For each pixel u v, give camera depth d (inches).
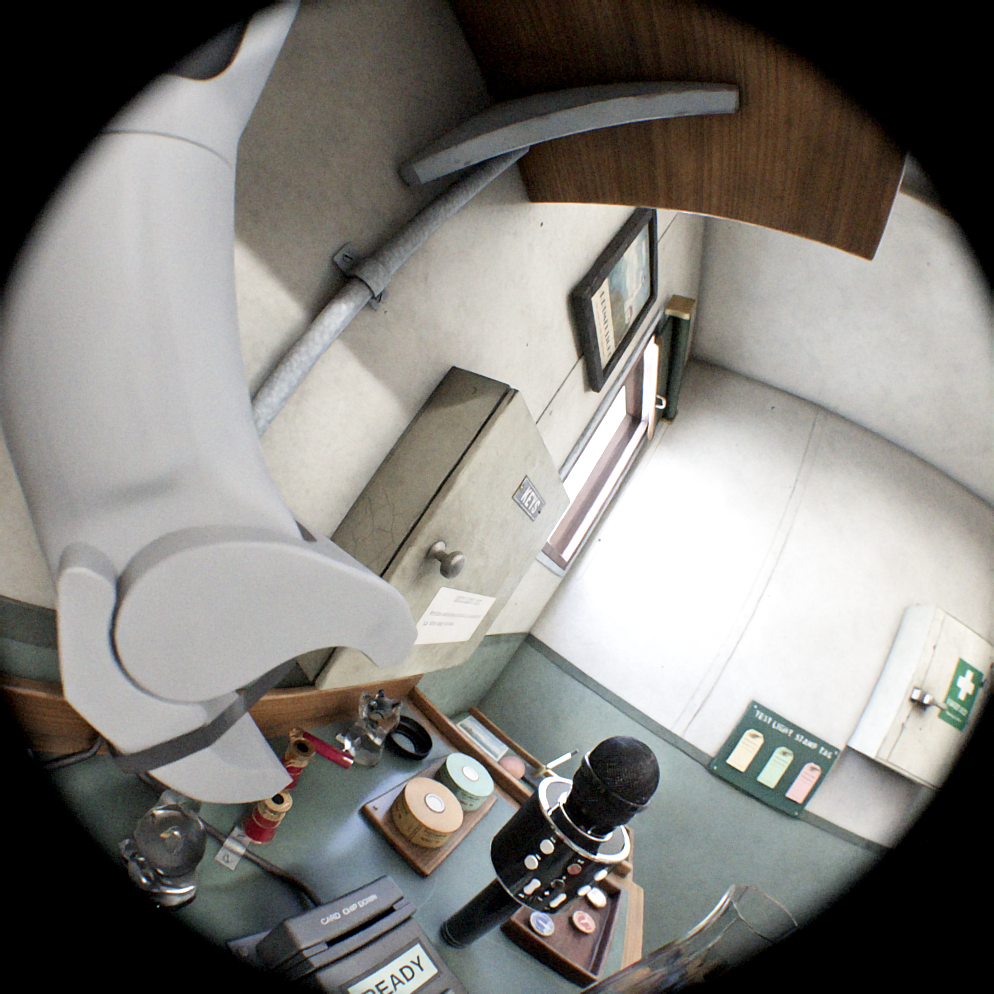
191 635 2.21
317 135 5.18
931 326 17.98
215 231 1.99
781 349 35.60
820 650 28.73
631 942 7.69
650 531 41.45
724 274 32.58
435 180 7.93
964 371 17.26
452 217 9.02
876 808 17.69
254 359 6.92
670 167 6.92
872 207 4.12
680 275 28.52
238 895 4.46
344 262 7.26
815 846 19.32
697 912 20.95
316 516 10.39
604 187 8.68
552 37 4.78
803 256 24.15
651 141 6.51
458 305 10.99
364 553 10.42
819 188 4.79
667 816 28.12
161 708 2.00
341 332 8.36
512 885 5.98
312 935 3.45
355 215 6.97
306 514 10.05
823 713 25.96
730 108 4.25
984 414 17.33
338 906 4.52
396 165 6.91
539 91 6.54
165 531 2.23
